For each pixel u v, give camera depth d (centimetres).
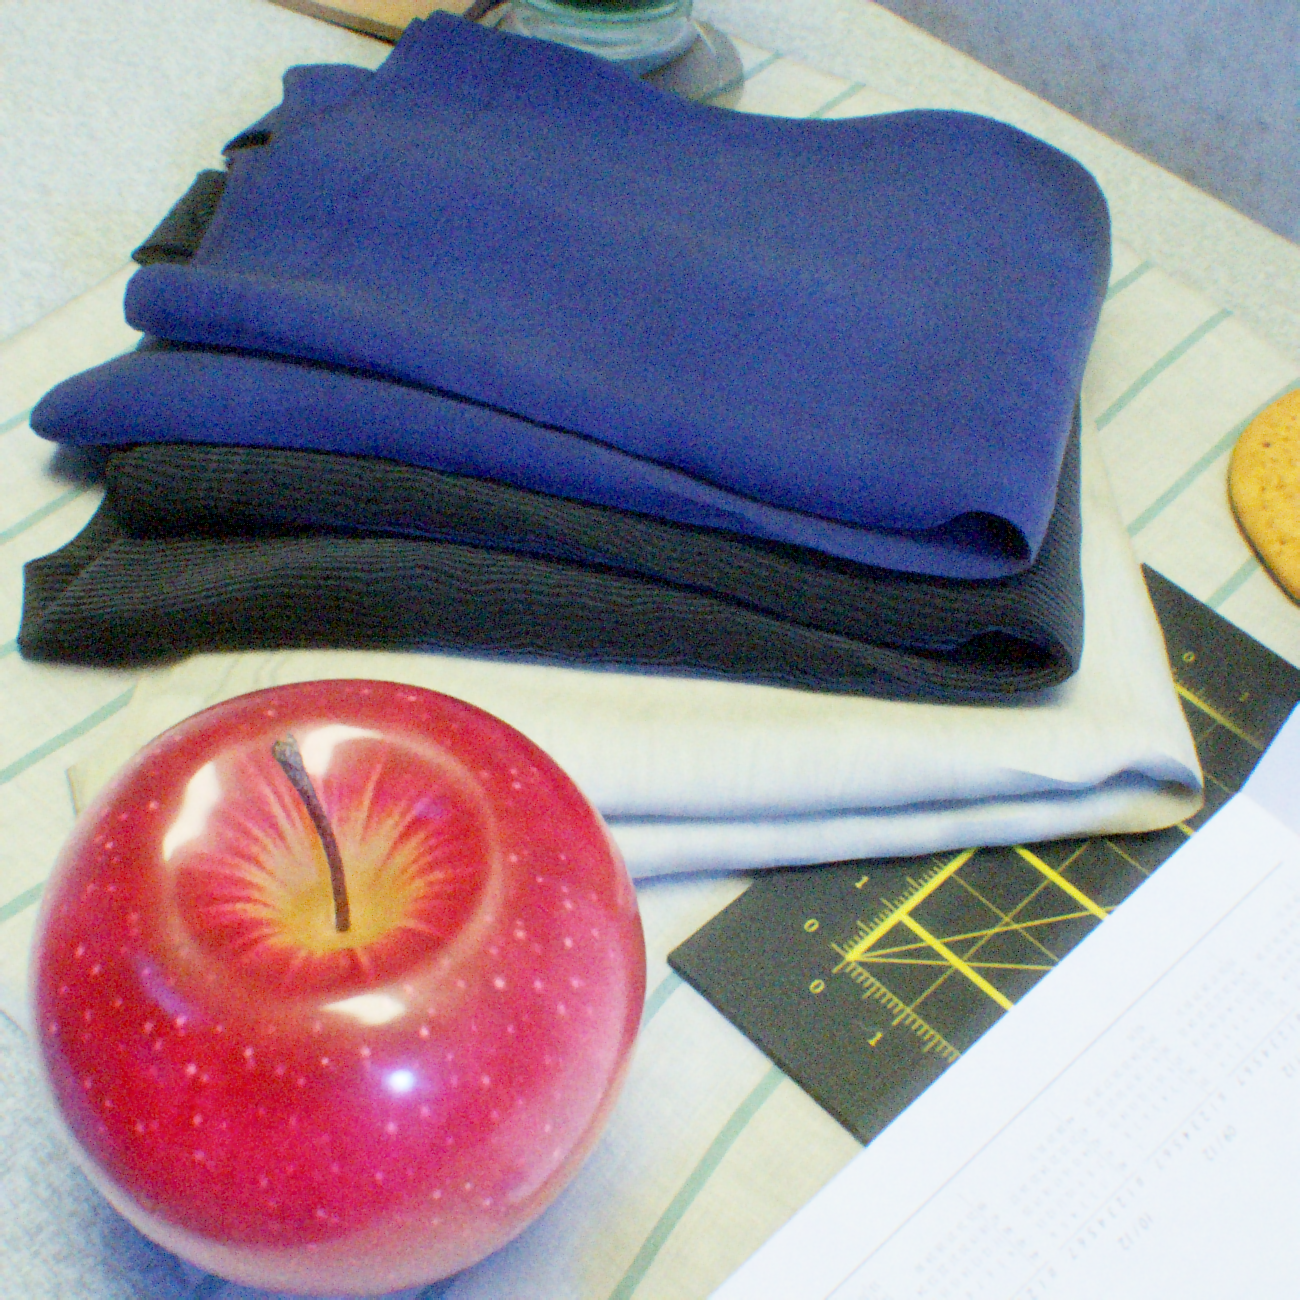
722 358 34.7
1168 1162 27.2
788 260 36.7
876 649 32.8
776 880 31.5
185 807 23.0
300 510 33.6
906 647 32.7
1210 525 38.2
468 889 22.6
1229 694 34.9
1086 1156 27.2
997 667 32.8
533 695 32.0
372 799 23.7
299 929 23.4
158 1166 21.8
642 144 41.9
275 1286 23.0
